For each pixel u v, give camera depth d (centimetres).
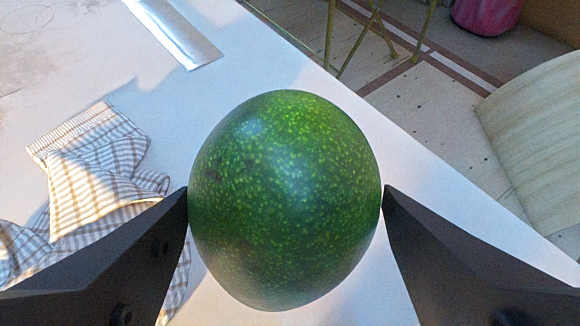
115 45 44.4
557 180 105.6
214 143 10.4
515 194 116.3
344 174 9.9
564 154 106.2
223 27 46.2
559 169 106.0
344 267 10.9
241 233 9.8
